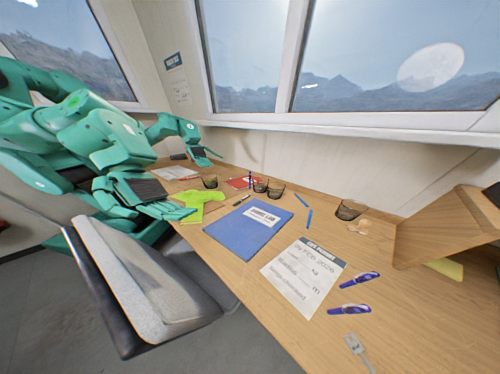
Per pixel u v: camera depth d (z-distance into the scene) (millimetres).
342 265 368
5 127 265
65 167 574
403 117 364
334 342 242
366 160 475
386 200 504
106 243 267
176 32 688
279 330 255
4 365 581
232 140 872
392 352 233
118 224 783
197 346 639
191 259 618
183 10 600
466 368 219
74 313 737
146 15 753
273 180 817
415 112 348
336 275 344
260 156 792
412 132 316
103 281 223
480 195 310
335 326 261
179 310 208
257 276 341
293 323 264
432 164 382
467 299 305
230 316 738
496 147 260
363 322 267
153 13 715
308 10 384
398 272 357
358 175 517
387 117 383
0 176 782
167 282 266
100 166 224
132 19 795
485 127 298
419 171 406
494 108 281
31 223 964
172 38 726
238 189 743
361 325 263
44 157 529
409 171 420
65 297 800
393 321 269
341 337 248
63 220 1072
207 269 573
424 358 228
